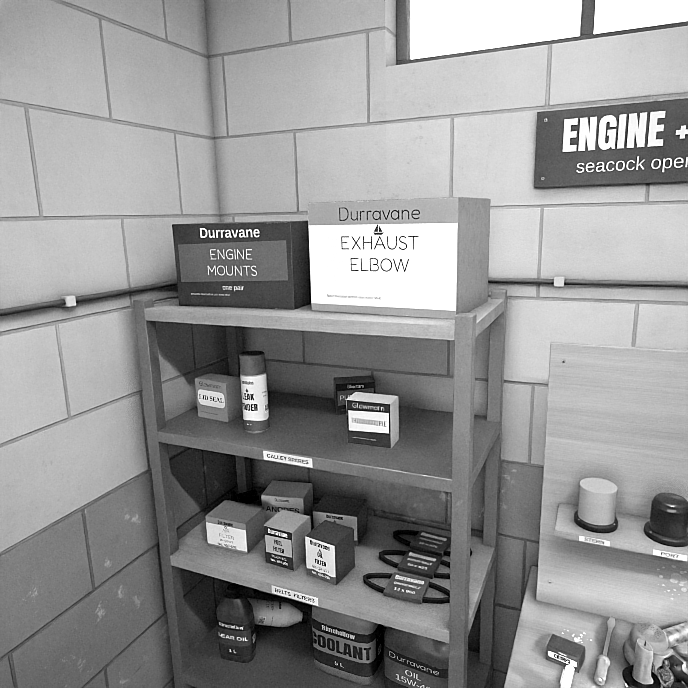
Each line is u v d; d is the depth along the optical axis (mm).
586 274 1385
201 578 1820
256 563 1518
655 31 1226
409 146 1492
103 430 1414
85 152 1309
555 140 1337
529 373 1491
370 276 1228
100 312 1380
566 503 1353
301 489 1728
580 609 1395
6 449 1184
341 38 1503
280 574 1469
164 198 1551
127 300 1456
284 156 1643
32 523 1251
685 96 1230
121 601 1510
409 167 1504
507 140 1392
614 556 1333
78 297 1297
